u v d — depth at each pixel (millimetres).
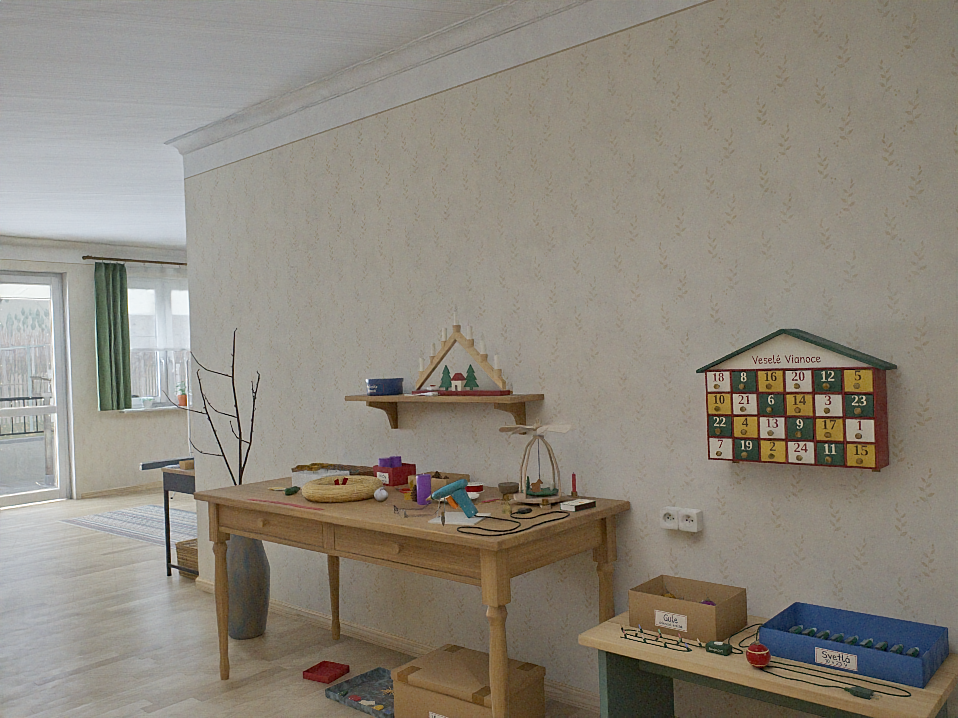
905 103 2150
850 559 2273
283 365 4029
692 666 2102
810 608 2317
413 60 3344
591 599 2852
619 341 2749
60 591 4663
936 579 2131
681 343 2597
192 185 4556
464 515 2540
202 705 3019
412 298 3408
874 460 2116
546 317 2949
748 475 2462
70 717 2957
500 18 3015
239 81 3662
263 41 3219
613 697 2335
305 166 3868
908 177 2150
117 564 5261
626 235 2720
